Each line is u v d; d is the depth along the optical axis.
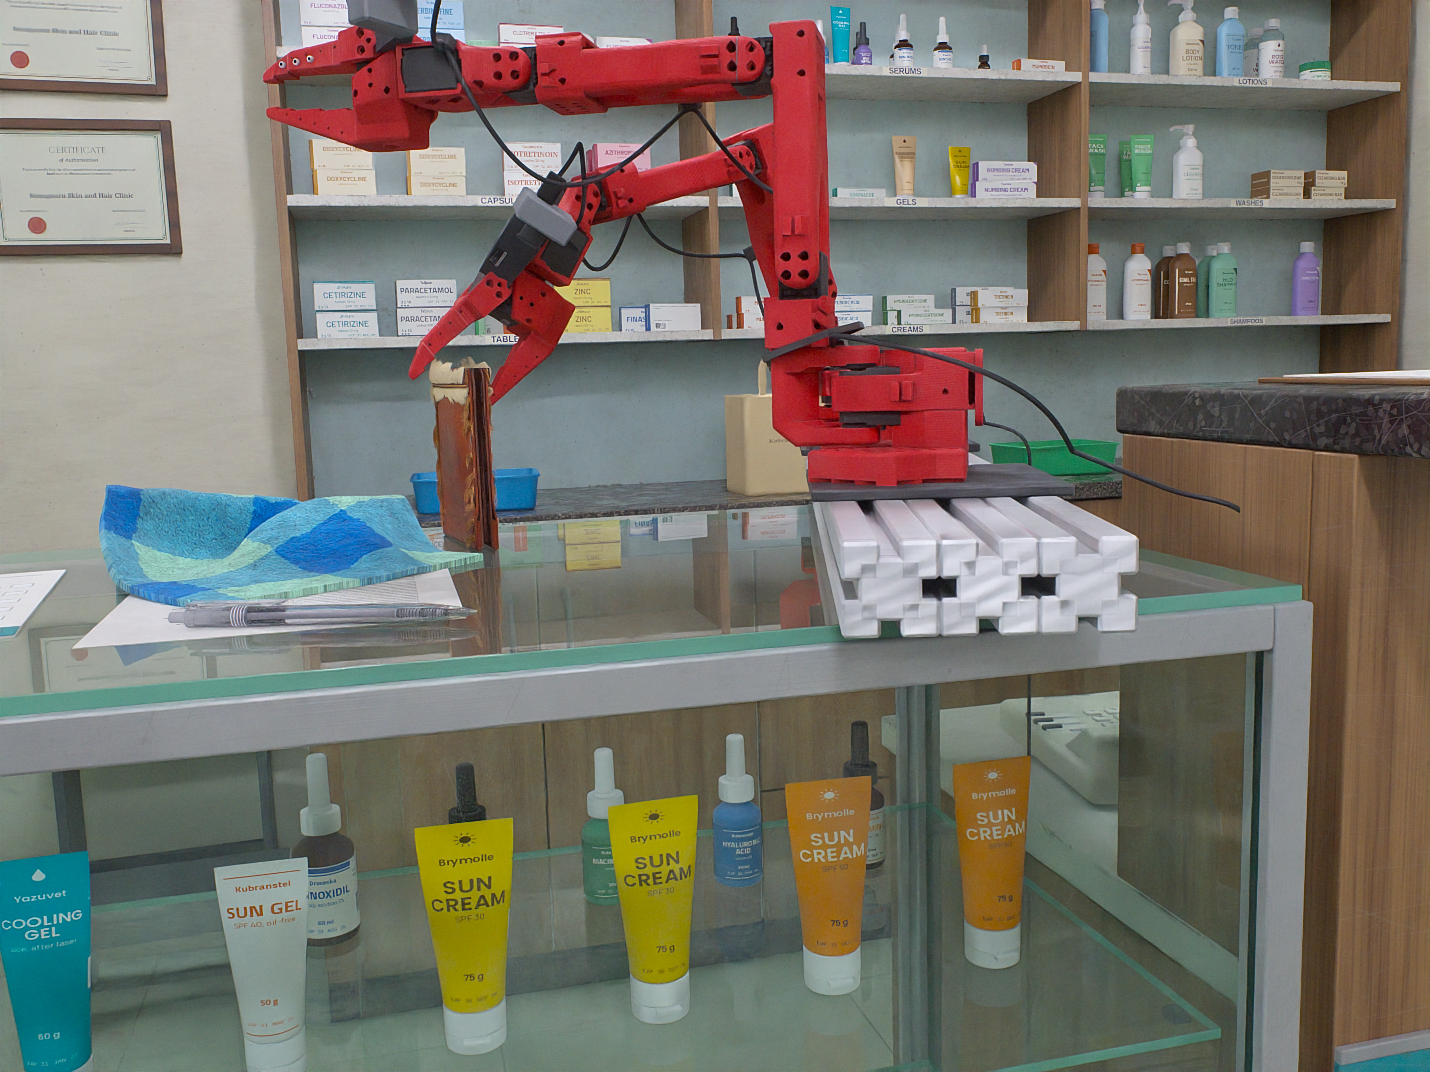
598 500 2.305
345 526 0.755
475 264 2.462
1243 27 2.682
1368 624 0.628
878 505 0.650
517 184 2.304
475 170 2.441
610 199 0.889
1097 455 2.511
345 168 2.227
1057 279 2.644
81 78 2.260
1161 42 2.780
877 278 2.677
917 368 0.708
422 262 2.436
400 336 2.280
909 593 0.523
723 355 2.611
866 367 0.725
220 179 2.345
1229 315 2.753
